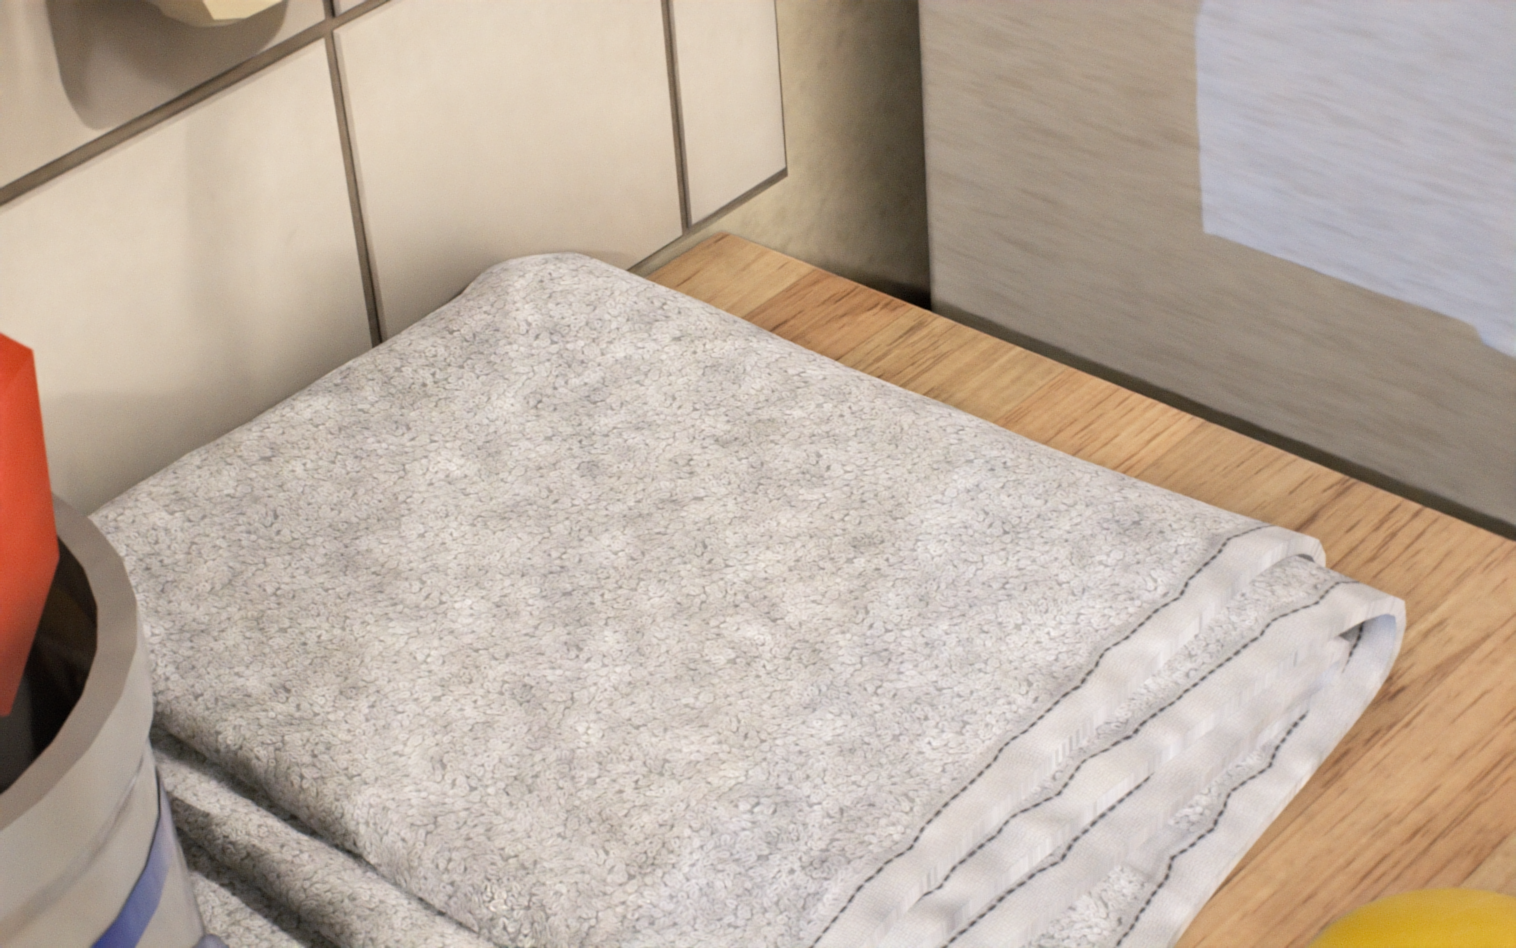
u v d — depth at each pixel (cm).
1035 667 67.5
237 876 67.6
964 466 73.7
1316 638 68.6
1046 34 86.5
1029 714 66.3
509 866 64.1
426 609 70.7
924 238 97.8
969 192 91.4
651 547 72.0
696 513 72.9
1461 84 78.0
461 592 71.1
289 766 66.9
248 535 72.8
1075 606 69.2
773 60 89.4
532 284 79.5
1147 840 66.7
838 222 94.2
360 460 75.2
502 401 76.8
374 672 68.9
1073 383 82.0
